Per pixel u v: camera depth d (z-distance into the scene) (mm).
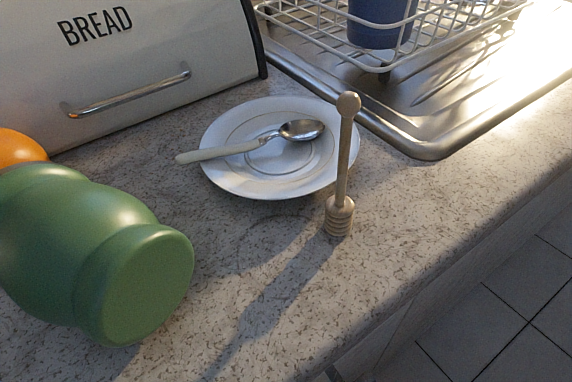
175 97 339
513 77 341
